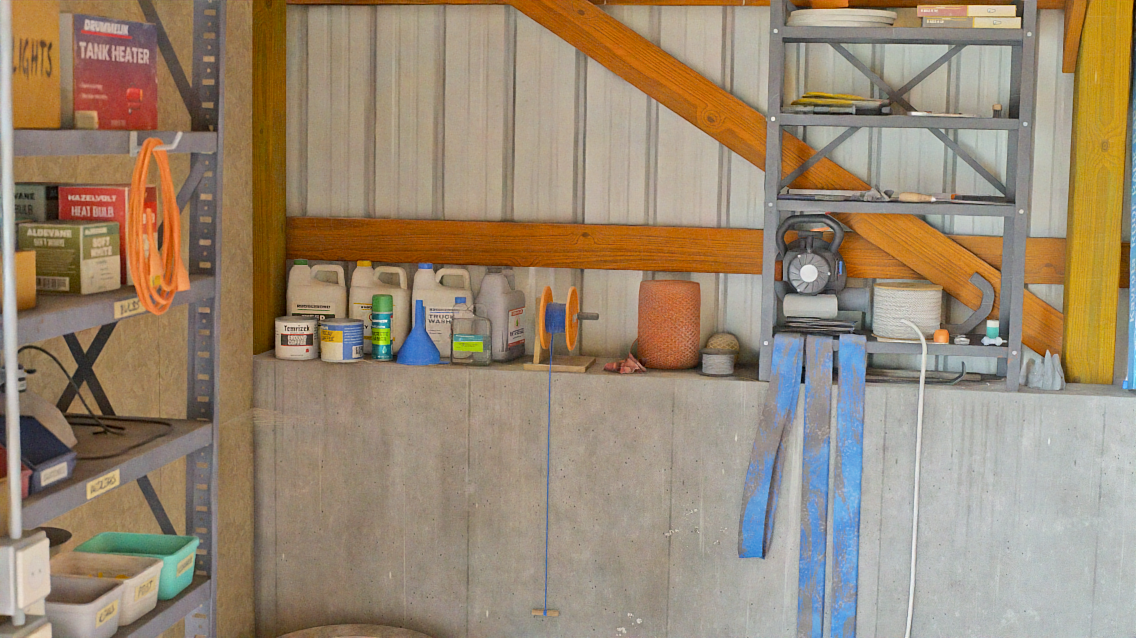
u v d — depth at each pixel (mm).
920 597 4603
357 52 5122
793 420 4611
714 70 4933
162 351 4209
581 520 4753
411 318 5080
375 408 4825
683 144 4975
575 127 5034
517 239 5060
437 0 5020
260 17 4981
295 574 4930
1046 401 4480
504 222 5063
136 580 2867
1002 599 4562
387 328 4872
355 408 4836
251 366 4864
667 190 4999
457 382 4772
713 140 4957
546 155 5053
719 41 4920
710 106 4871
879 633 4635
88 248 2729
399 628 4744
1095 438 4468
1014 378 4503
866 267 4881
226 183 4608
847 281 4933
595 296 5075
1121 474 4466
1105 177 4596
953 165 4853
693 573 4711
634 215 5025
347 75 5139
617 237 5004
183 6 4253
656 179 5008
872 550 4612
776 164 4553
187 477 3198
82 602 2840
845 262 4890
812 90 4888
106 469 2695
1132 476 4461
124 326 3975
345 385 4834
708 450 4663
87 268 2729
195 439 3067
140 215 2638
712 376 4680
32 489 2492
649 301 4822
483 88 5067
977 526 4552
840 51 4780
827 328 4667
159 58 4117
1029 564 4538
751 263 4941
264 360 4872
